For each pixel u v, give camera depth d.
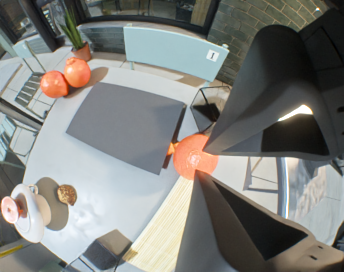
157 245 0.181
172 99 0.264
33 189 0.193
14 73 0.341
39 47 1.271
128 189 0.222
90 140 0.232
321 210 0.750
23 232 0.103
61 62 1.315
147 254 0.171
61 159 0.227
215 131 0.053
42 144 0.233
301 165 0.216
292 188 0.194
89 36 1.097
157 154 0.222
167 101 0.262
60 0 0.523
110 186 0.221
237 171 0.244
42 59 1.378
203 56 0.328
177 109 0.254
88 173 0.225
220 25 0.677
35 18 0.686
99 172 0.228
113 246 0.179
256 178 0.956
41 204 0.168
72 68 0.217
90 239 0.178
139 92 0.270
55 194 0.200
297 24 0.284
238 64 0.964
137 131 0.237
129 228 0.197
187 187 0.222
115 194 0.217
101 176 0.226
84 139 0.233
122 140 0.232
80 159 0.232
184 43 0.306
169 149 0.228
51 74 0.198
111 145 0.229
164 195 0.223
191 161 0.162
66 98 0.278
